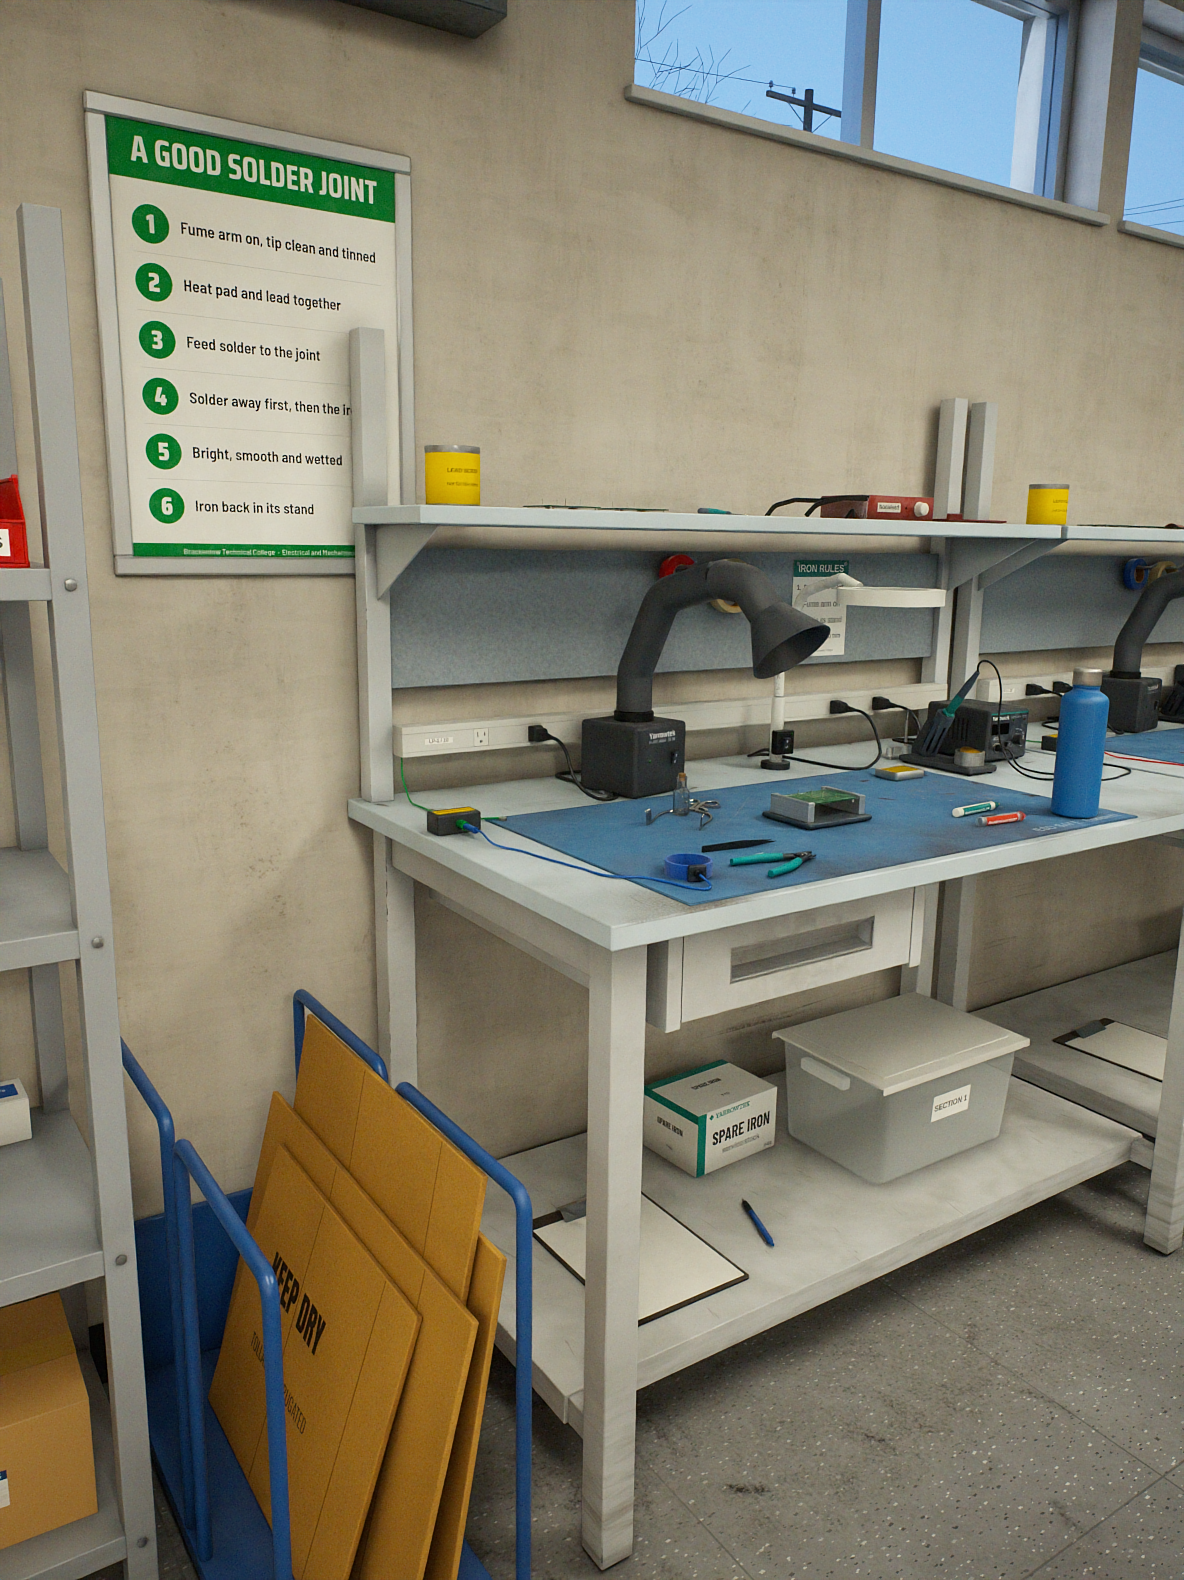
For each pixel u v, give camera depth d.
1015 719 2.338
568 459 2.048
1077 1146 2.254
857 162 2.288
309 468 1.794
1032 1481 1.702
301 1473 1.508
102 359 1.606
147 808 1.755
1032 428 2.711
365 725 1.875
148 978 1.801
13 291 1.543
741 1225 1.975
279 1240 1.694
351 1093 1.620
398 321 1.827
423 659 1.911
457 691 2.008
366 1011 2.020
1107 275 2.763
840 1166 2.168
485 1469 1.708
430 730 1.884
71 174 1.556
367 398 1.768
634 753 1.928
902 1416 1.825
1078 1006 2.943
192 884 1.813
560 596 2.034
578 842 1.655
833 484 2.401
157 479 1.676
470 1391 1.336
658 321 2.100
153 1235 1.795
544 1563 1.553
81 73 1.542
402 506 1.636
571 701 2.141
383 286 1.807
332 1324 1.526
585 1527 1.556
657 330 2.103
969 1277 2.175
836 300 2.320
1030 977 3.092
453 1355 1.318
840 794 1.829
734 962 1.508
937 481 2.526
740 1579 1.533
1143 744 2.565
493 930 1.776
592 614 2.077
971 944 2.927
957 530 2.188
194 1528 1.544
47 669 1.646
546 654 2.039
